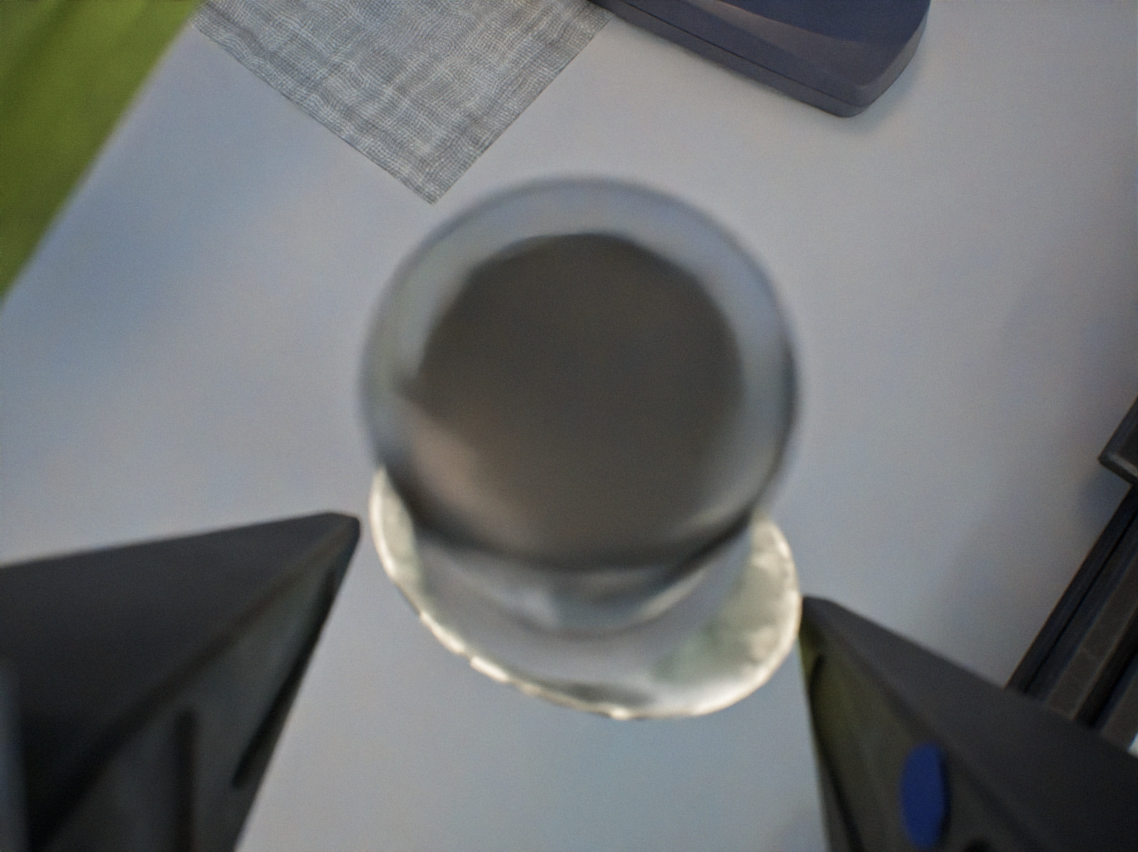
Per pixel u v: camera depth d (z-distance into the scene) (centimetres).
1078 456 21.6
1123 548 19.3
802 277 23.0
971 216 23.5
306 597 7.7
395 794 19.4
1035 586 20.7
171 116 24.4
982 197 23.7
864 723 7.5
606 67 24.9
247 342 22.5
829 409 22.0
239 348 22.4
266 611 6.6
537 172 23.9
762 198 23.7
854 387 22.1
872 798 7.3
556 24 25.2
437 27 25.1
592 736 19.7
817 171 23.9
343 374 22.2
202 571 6.9
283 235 23.3
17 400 22.0
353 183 23.8
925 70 24.9
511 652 6.7
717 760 19.6
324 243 23.3
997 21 25.3
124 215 23.5
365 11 25.3
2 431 21.8
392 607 20.6
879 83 22.8
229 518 21.2
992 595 20.7
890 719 7.1
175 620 5.9
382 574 20.8
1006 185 23.8
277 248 23.2
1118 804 5.8
